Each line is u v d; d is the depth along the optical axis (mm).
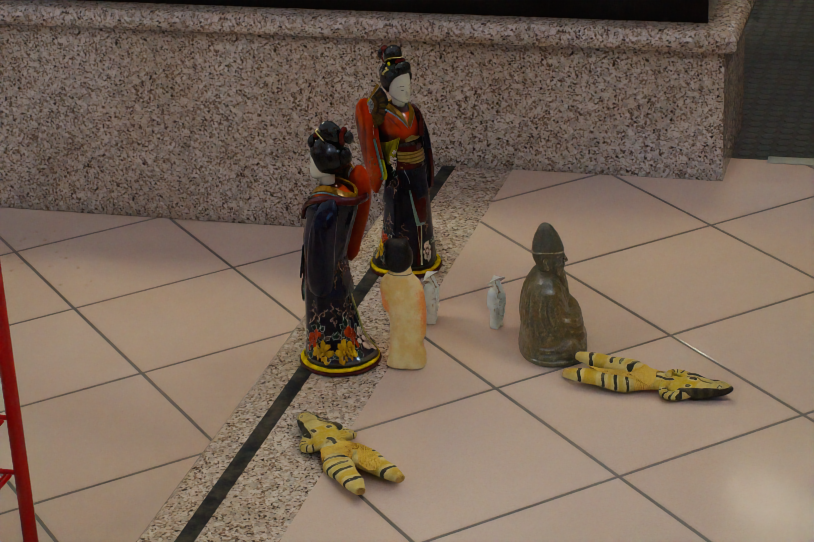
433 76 3657
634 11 3543
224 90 3781
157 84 3813
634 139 3602
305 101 3745
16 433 2310
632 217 3459
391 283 2925
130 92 3836
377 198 3785
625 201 3525
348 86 3710
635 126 3592
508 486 2652
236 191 3859
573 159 3648
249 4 3734
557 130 3634
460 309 3154
